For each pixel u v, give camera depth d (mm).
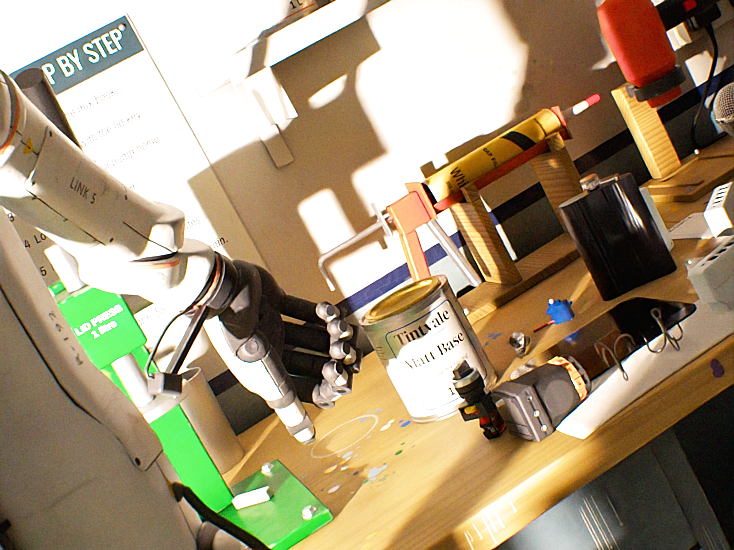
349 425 1393
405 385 1253
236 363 1059
